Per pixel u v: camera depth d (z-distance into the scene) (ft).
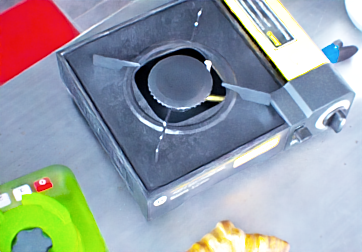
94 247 3.014
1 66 5.303
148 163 3.237
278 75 3.475
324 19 4.028
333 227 3.400
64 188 3.190
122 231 3.364
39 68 3.808
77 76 3.462
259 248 3.207
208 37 3.596
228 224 3.208
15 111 3.671
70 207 3.102
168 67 3.454
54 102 3.705
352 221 3.418
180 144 3.290
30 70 3.800
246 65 3.518
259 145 3.314
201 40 3.586
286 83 3.614
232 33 3.606
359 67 3.870
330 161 3.578
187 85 3.408
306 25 4.002
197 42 3.572
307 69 3.458
